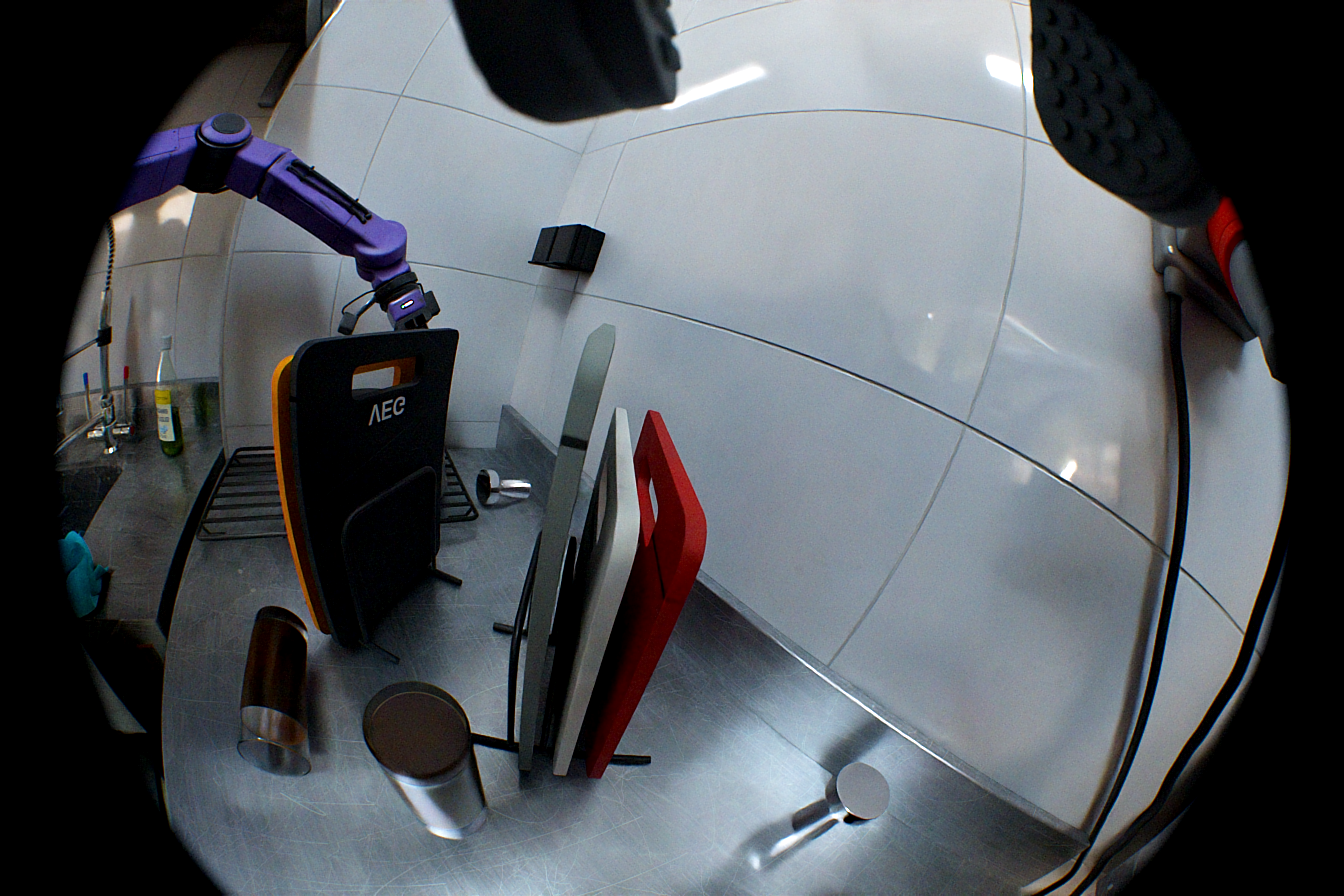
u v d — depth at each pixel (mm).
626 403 515
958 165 203
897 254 266
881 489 298
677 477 198
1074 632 169
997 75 129
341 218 284
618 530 152
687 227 426
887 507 295
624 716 196
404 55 248
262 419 400
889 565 293
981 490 237
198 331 298
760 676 359
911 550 280
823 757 304
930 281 250
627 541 151
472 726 253
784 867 191
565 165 586
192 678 101
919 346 265
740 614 376
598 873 167
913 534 280
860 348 302
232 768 77
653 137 458
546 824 195
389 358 243
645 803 238
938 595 261
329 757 154
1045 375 192
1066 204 141
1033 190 160
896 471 288
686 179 421
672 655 420
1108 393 152
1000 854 138
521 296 683
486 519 545
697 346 427
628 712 195
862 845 209
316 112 214
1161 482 116
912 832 216
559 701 268
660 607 164
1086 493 171
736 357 393
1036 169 150
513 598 421
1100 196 111
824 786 280
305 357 155
